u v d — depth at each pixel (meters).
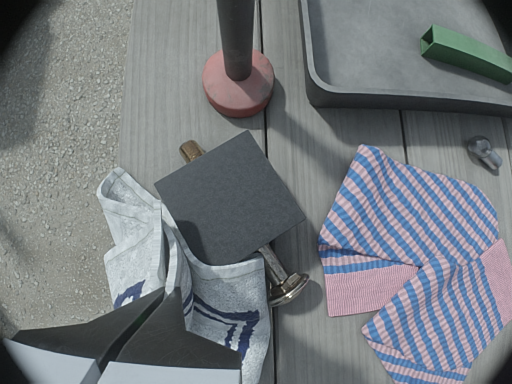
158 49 0.252
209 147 0.243
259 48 0.260
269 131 0.249
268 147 0.249
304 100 0.254
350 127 0.254
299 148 0.248
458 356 0.224
